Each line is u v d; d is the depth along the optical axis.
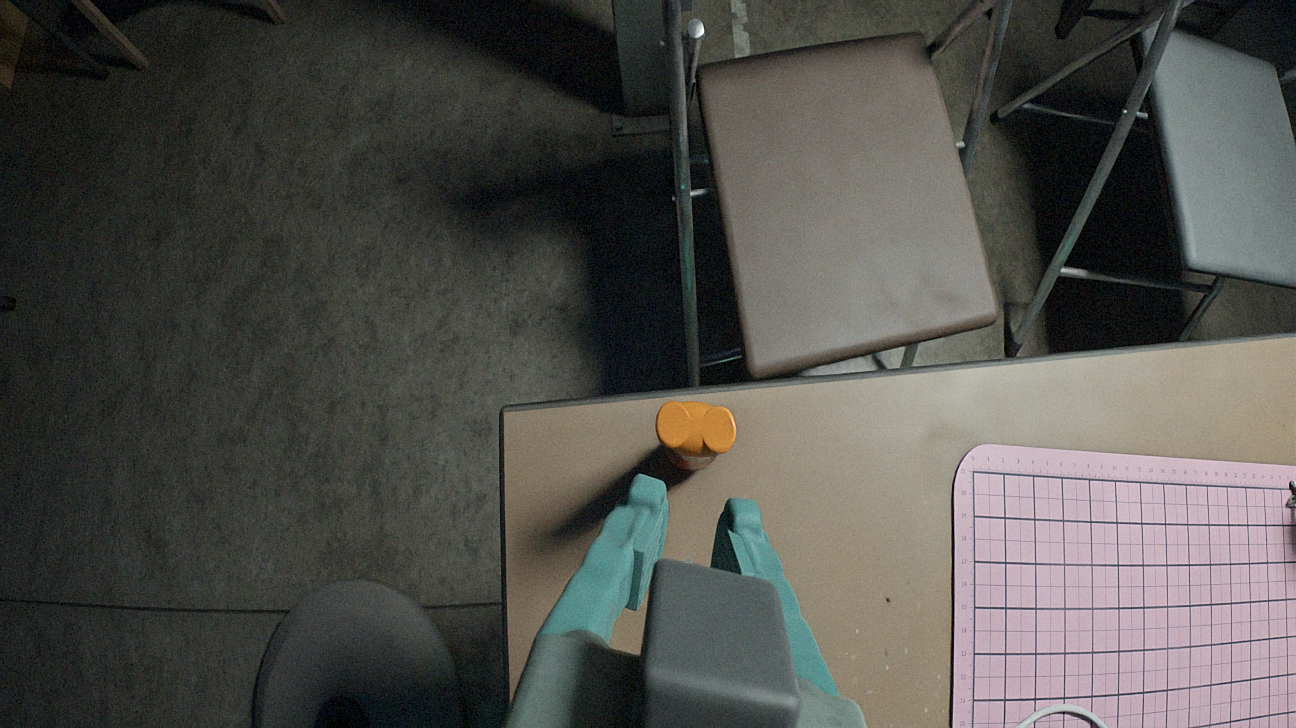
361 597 0.978
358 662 0.946
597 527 0.367
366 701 0.934
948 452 0.371
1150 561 0.352
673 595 0.114
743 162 0.689
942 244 0.668
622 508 0.220
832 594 0.358
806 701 0.125
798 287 0.661
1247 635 0.339
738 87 0.708
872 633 0.353
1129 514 0.358
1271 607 0.342
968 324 0.654
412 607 0.991
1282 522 0.352
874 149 0.690
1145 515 0.358
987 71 0.651
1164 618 0.345
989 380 0.379
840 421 0.376
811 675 0.156
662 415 0.269
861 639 0.352
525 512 0.370
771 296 0.660
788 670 0.101
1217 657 0.338
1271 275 0.660
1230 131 0.698
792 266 0.665
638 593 0.198
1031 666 0.344
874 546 0.362
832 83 0.707
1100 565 0.353
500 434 0.381
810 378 0.384
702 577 0.122
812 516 0.366
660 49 1.009
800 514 0.367
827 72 0.710
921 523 0.364
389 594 0.990
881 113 0.699
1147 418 0.372
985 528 0.360
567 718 0.109
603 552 0.191
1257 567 0.348
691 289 0.811
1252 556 0.349
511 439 0.378
